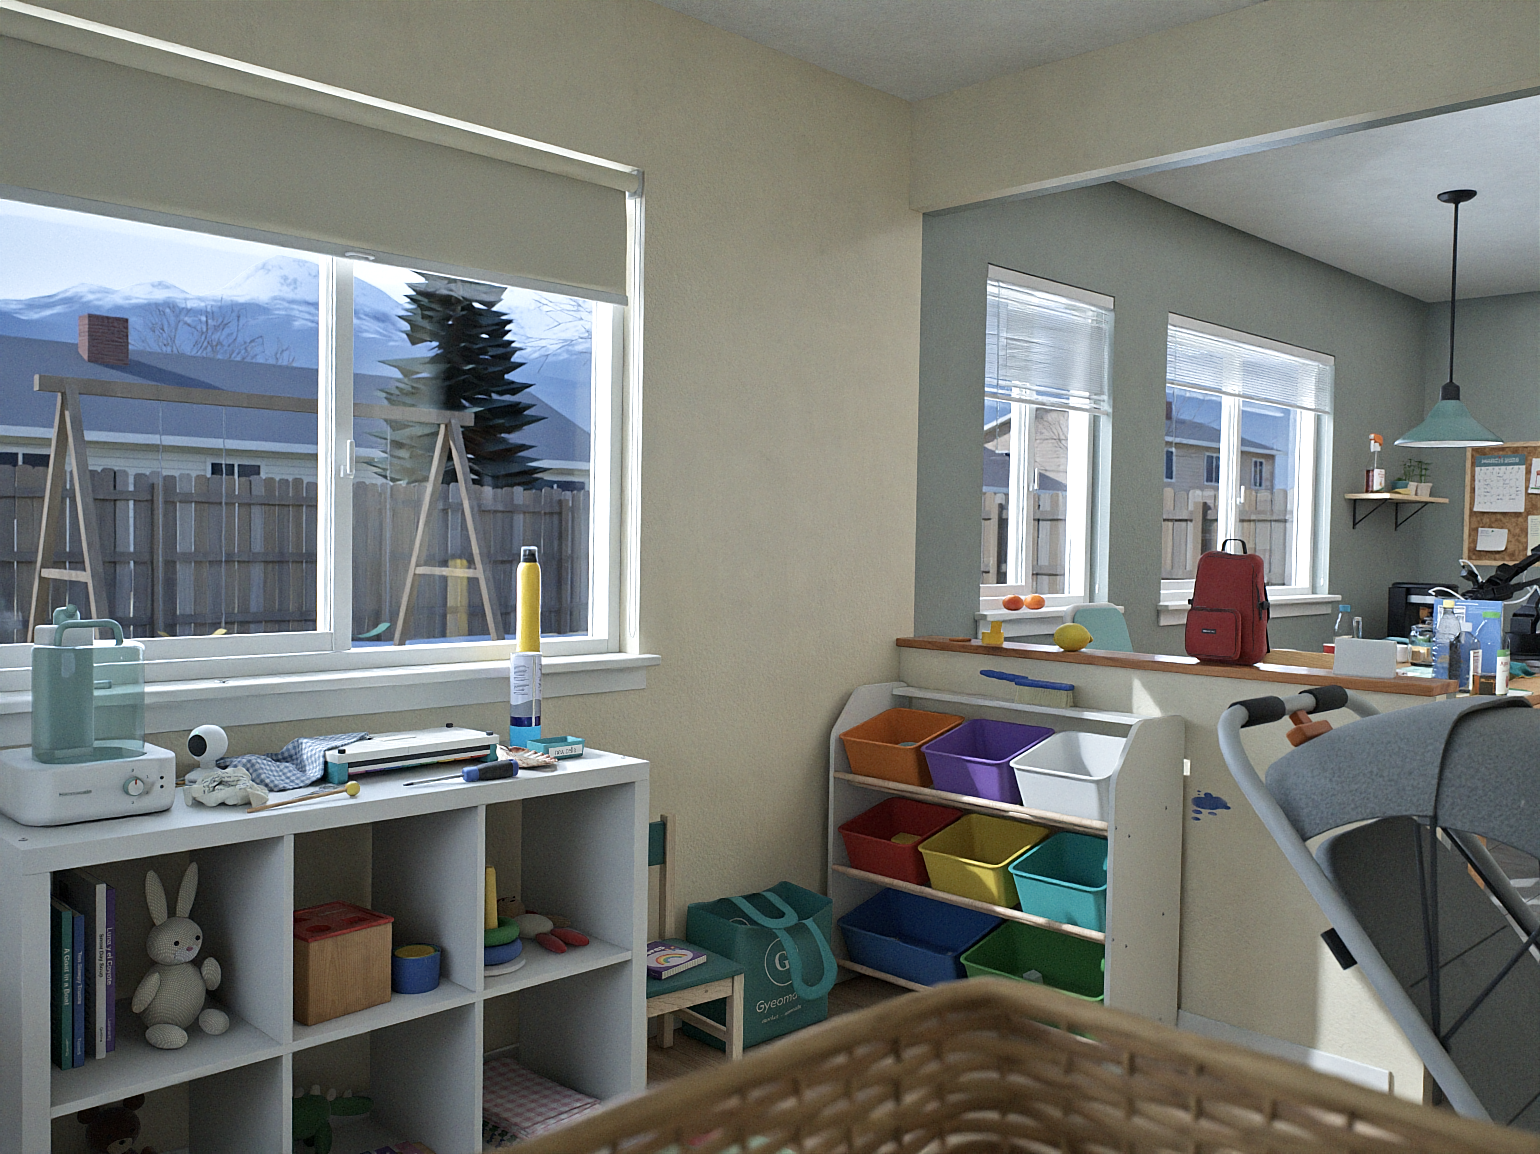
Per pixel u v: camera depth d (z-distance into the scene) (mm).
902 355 3714
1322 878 1278
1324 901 1271
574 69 2885
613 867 2603
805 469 3450
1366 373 6084
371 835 2607
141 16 2248
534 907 2799
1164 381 4765
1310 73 2899
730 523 3266
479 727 2774
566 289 2918
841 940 3534
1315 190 4549
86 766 1944
